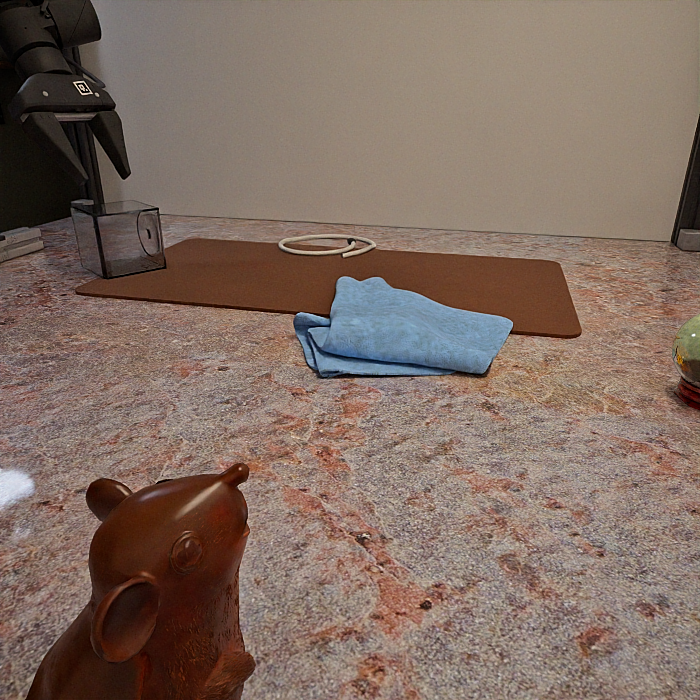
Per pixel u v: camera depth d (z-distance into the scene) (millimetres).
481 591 261
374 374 457
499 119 894
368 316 484
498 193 938
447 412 410
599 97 852
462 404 420
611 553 283
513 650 233
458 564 276
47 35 695
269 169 1009
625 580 267
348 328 466
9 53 685
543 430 388
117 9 961
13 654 230
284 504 316
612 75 837
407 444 371
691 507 316
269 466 348
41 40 685
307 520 304
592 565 276
